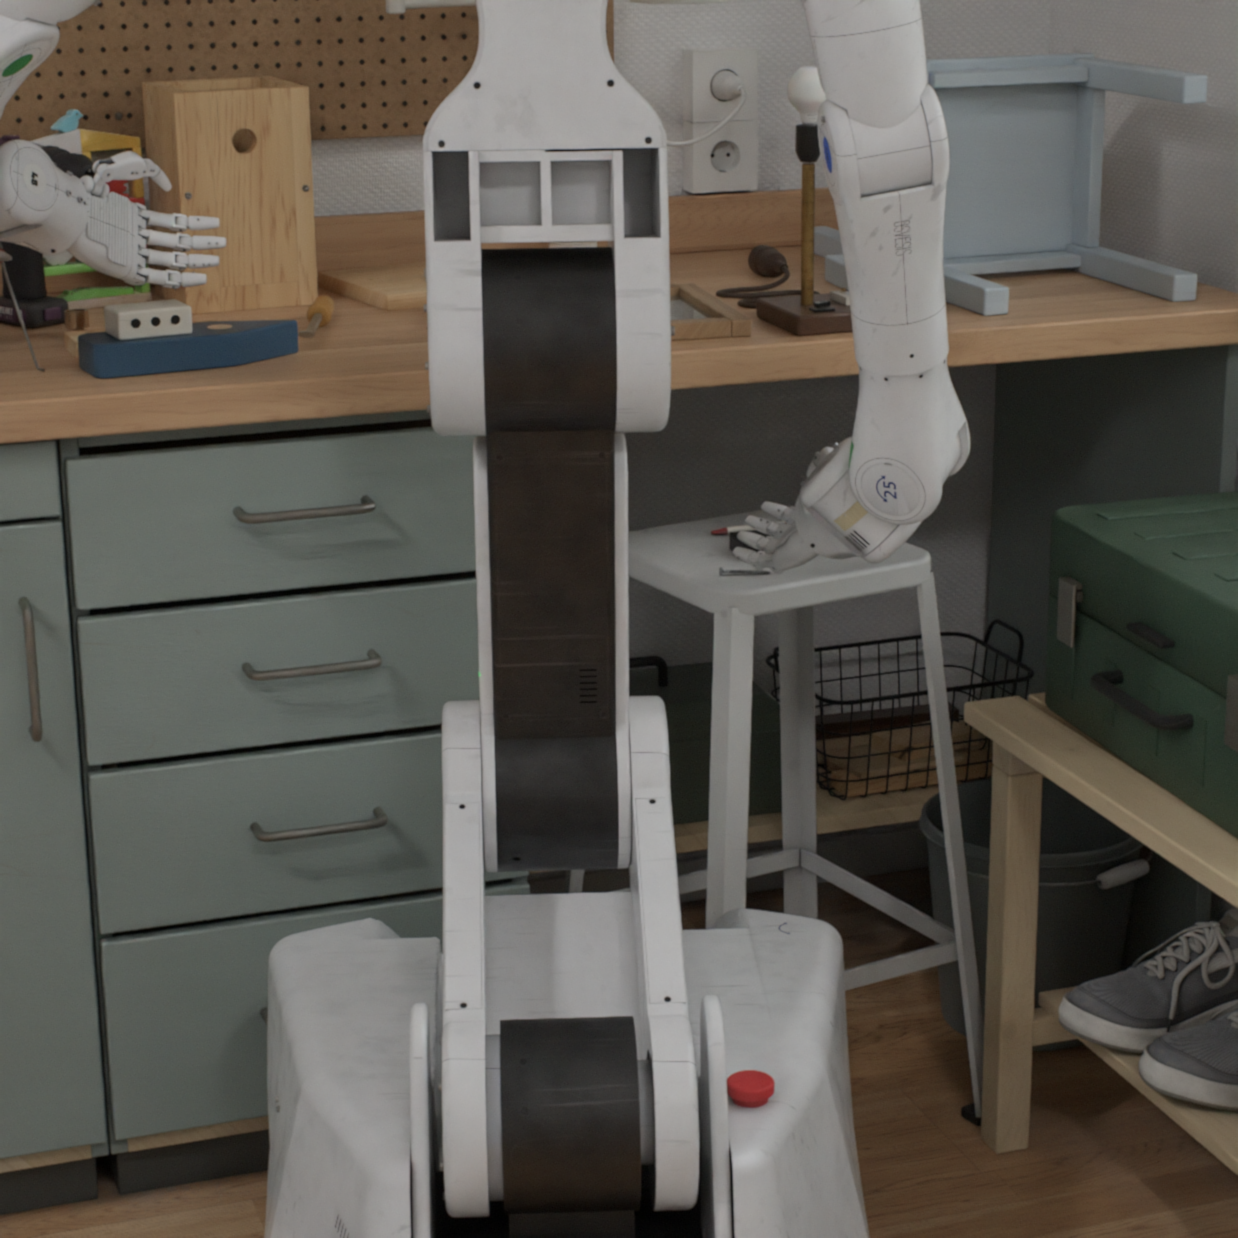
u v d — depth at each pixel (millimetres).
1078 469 3274
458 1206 2079
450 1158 2053
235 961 2710
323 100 3092
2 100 2186
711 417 3388
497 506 2235
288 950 2483
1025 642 3461
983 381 3500
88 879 2657
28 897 2620
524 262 2169
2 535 2515
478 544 2258
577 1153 2057
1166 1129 2921
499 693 2307
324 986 2404
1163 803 2487
